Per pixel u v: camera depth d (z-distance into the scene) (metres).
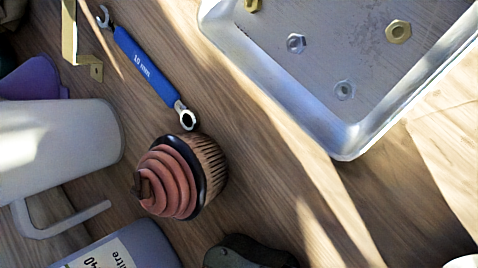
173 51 0.244
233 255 0.220
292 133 0.193
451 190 0.146
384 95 0.153
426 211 0.155
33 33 0.397
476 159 0.137
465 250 0.148
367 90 0.157
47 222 0.402
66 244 0.395
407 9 0.139
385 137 0.159
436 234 0.154
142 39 0.264
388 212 0.167
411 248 0.163
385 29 0.141
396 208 0.164
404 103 0.131
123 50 0.273
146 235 0.294
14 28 0.392
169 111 0.263
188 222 0.280
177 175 0.199
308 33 0.170
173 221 0.295
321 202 0.191
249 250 0.221
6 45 0.451
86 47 0.324
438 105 0.142
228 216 0.246
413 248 0.163
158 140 0.223
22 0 0.374
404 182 0.158
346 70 0.161
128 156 0.319
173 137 0.210
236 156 0.226
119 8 0.274
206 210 0.261
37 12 0.377
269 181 0.213
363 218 0.176
